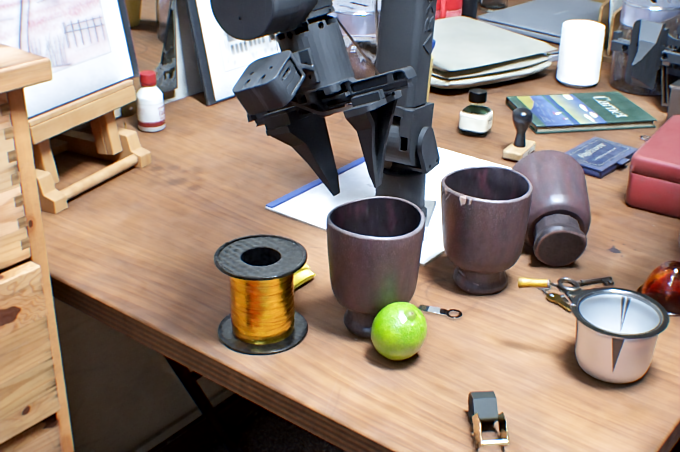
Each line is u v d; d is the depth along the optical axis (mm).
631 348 845
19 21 1132
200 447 1871
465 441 795
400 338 866
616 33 903
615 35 905
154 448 1762
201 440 1868
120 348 1633
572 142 1439
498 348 924
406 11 1026
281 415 861
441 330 950
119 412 1675
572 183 1081
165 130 1435
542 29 1964
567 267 1078
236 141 1402
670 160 1190
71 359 1549
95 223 1144
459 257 989
